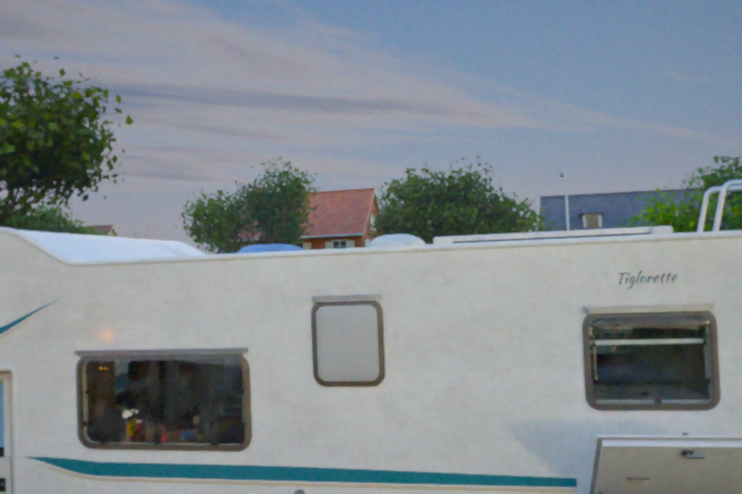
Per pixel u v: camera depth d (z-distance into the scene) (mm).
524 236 3851
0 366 4123
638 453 2962
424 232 37986
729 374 3327
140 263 3955
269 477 3775
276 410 3777
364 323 3659
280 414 3772
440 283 3615
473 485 3557
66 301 4049
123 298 3976
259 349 3805
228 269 3852
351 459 3687
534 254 3524
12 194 24300
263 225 45035
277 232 44338
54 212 45646
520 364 3524
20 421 4092
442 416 3597
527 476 3504
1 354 4128
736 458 2910
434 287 3621
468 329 3581
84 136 23029
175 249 5861
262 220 45044
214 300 3864
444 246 3610
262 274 3811
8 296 4128
